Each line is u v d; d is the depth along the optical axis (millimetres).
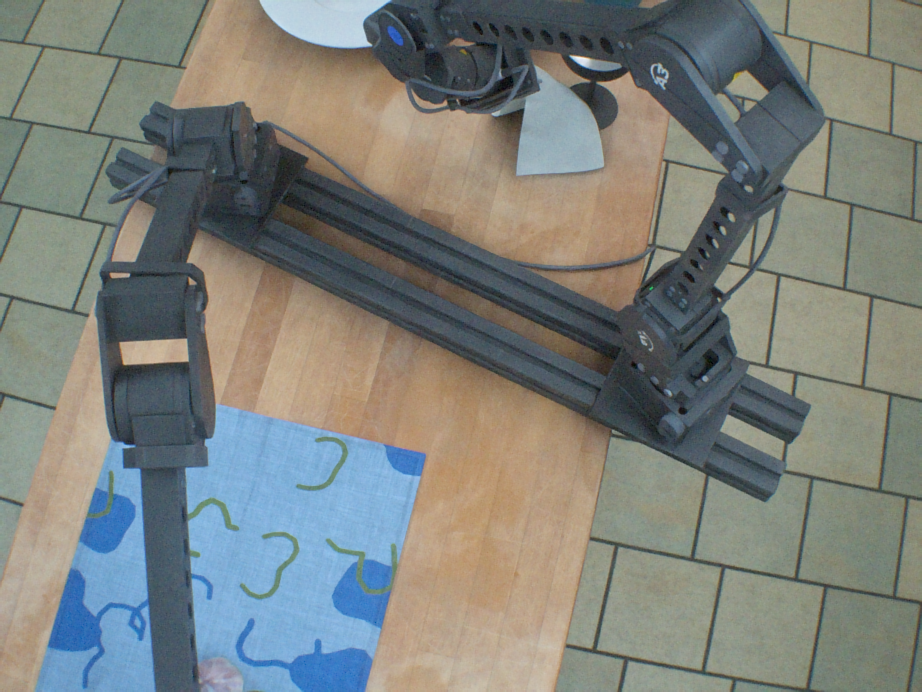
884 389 2257
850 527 2149
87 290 2368
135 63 2587
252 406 1357
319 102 1517
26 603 1265
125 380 952
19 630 1253
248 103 1519
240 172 1269
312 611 1261
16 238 2419
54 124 2529
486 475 1321
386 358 1377
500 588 1270
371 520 1301
